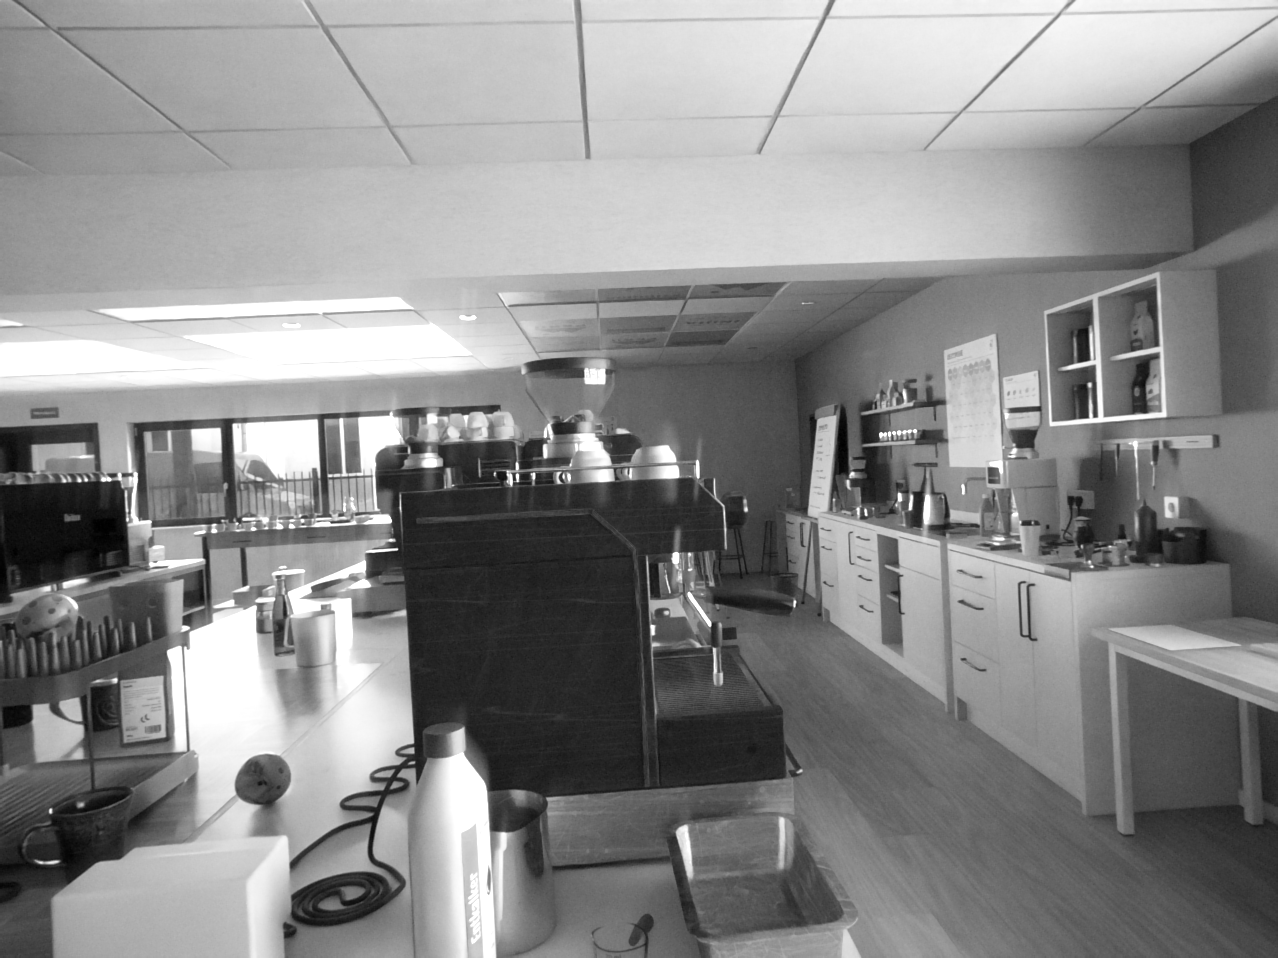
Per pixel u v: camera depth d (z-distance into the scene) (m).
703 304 6.179
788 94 2.625
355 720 1.736
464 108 2.597
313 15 2.043
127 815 1.103
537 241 3.098
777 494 10.234
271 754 1.319
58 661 1.178
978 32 2.280
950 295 5.576
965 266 3.336
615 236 3.117
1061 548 3.865
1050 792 3.370
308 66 2.278
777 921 0.904
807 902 0.921
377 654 2.363
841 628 6.659
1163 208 3.256
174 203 3.011
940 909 2.564
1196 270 3.152
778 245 3.157
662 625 2.027
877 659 5.649
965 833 3.055
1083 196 3.235
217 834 1.210
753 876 1.003
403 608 3.008
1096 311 3.557
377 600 3.002
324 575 9.793
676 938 0.885
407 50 2.219
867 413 6.849
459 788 0.780
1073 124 2.986
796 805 3.378
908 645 4.987
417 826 0.762
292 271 3.041
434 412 3.058
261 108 2.519
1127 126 3.031
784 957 0.779
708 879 1.001
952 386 5.609
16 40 2.084
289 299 3.290
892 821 3.186
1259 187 2.933
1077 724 3.171
